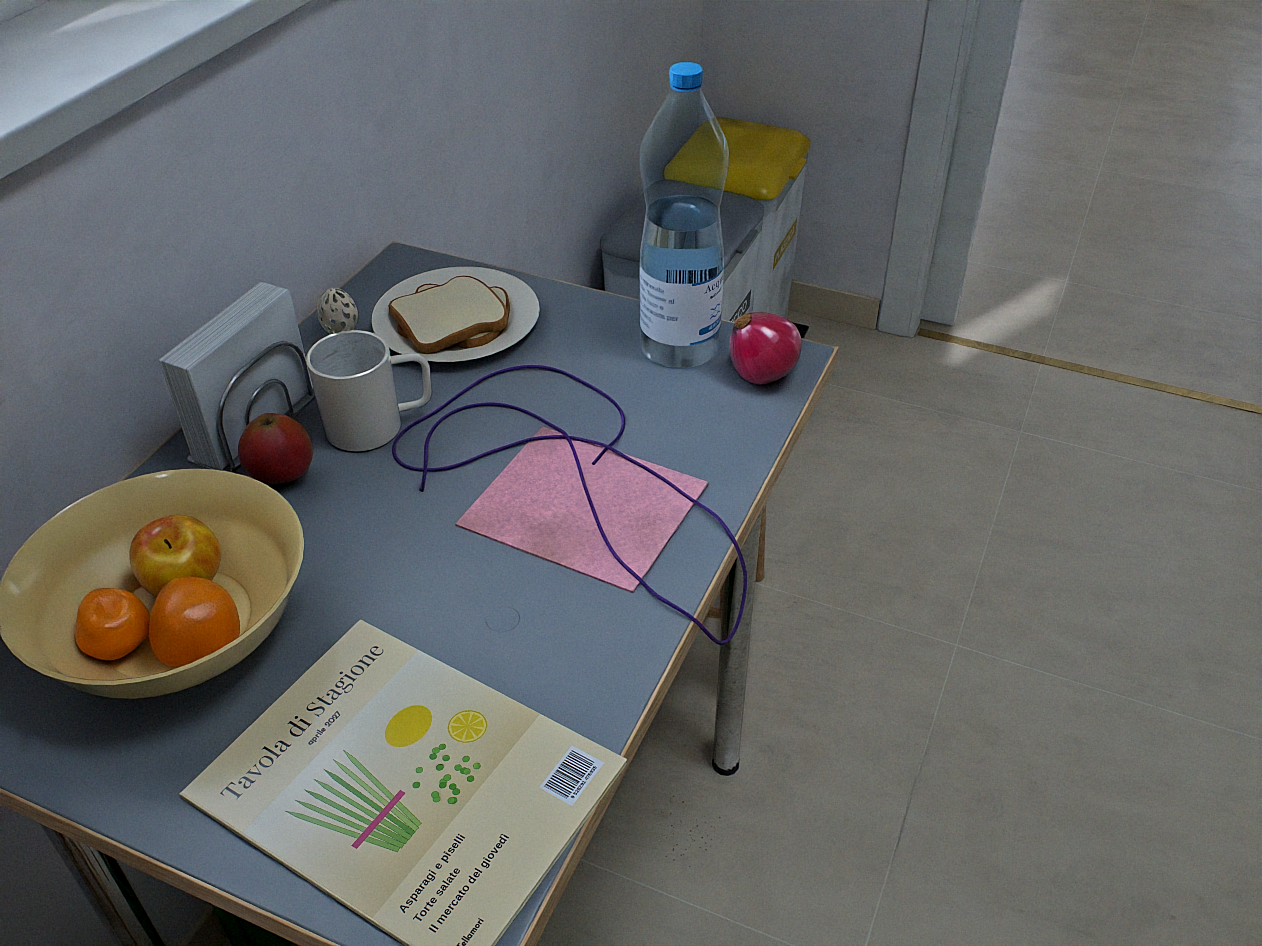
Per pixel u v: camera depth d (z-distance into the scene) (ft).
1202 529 7.029
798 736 5.949
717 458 3.823
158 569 3.181
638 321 4.411
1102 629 6.456
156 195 3.674
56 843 3.589
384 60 4.591
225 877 2.733
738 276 6.997
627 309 4.471
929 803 5.653
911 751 5.875
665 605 3.349
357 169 4.618
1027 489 7.306
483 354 4.168
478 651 3.230
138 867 2.832
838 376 8.189
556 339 4.329
